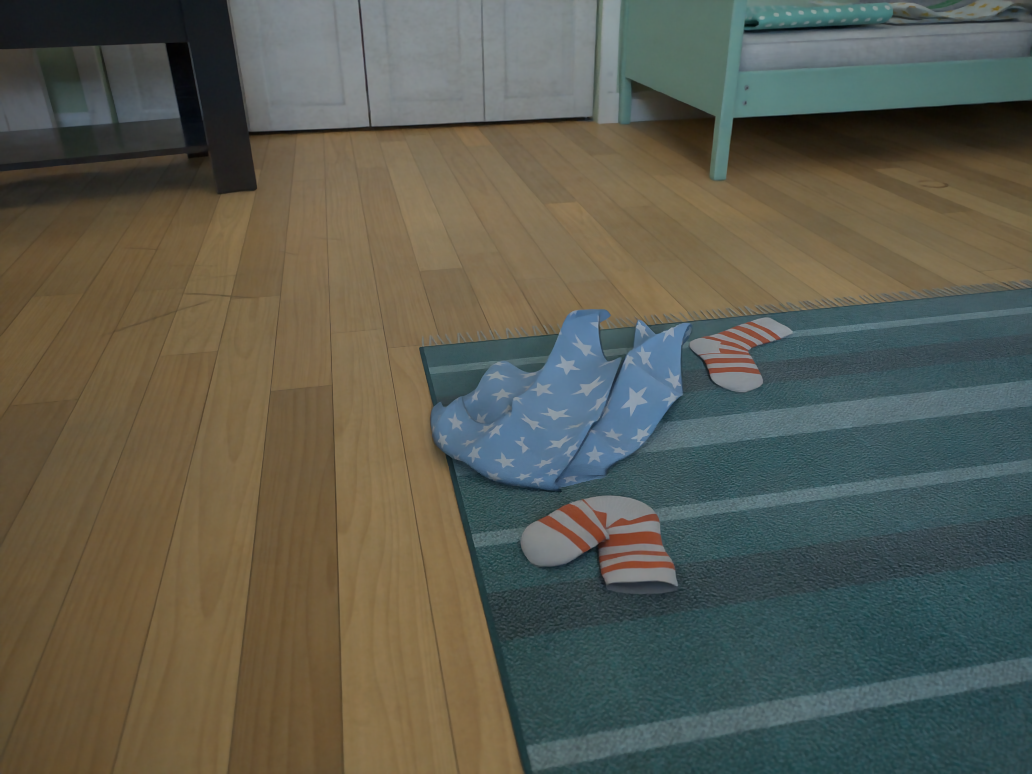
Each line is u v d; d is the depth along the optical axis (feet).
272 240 5.605
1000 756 2.039
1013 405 3.539
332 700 2.209
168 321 4.416
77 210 6.230
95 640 2.409
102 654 2.362
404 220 5.995
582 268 5.096
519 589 2.553
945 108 9.603
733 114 6.666
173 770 2.032
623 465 3.151
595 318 3.816
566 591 2.544
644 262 5.183
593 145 8.135
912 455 3.203
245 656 2.347
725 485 3.032
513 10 8.527
